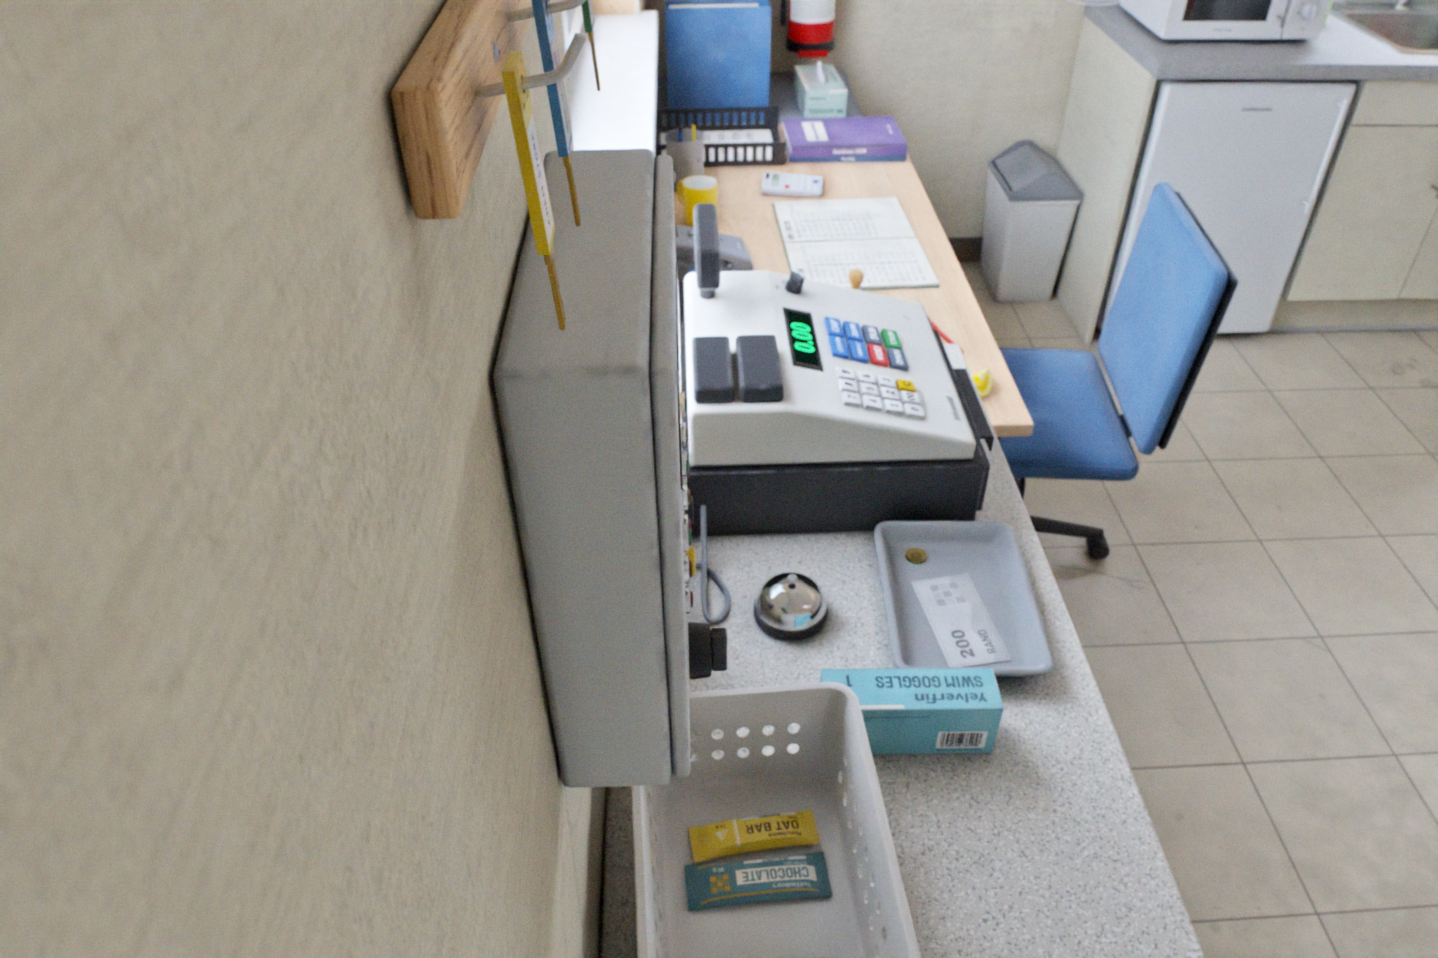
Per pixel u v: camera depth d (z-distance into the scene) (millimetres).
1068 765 1024
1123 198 3022
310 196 257
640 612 578
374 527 302
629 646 596
